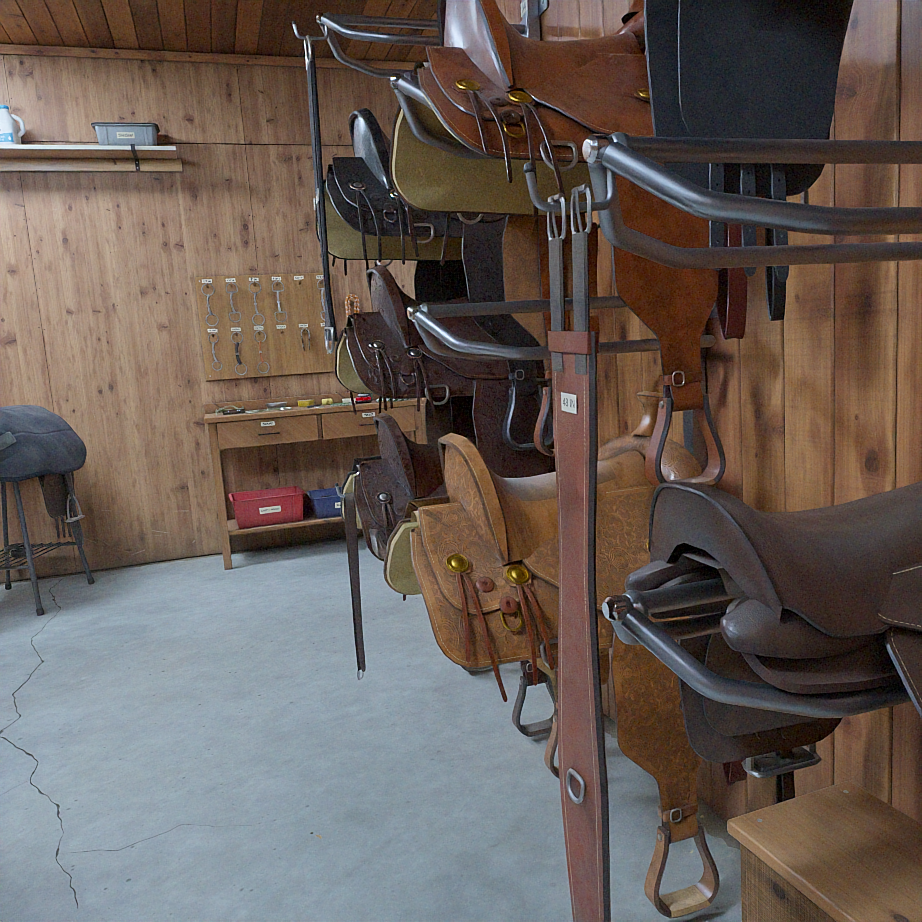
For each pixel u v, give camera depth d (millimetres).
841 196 1301
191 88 4481
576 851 880
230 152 4584
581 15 2065
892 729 1325
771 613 762
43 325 4394
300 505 4581
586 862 861
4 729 2594
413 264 4987
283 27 4211
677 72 1055
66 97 4298
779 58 1082
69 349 4448
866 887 1017
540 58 1408
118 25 4049
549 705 2496
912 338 1199
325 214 2133
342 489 2407
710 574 912
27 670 3112
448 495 1617
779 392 1494
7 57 4194
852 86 1255
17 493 3833
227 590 4042
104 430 4552
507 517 1477
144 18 3991
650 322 1363
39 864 1855
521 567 1465
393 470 2258
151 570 4562
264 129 4625
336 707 2588
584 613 791
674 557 940
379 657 2995
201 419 4708
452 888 1673
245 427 4373
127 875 1792
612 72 1456
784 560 763
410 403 4636
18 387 4393
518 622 1412
